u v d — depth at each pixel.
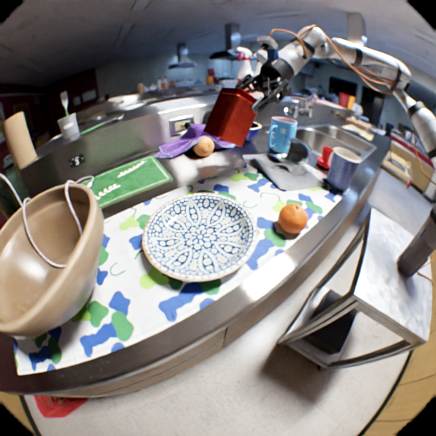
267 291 0.250
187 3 1.420
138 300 0.237
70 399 0.337
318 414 0.420
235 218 0.347
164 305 0.234
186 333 0.205
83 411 0.368
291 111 0.978
